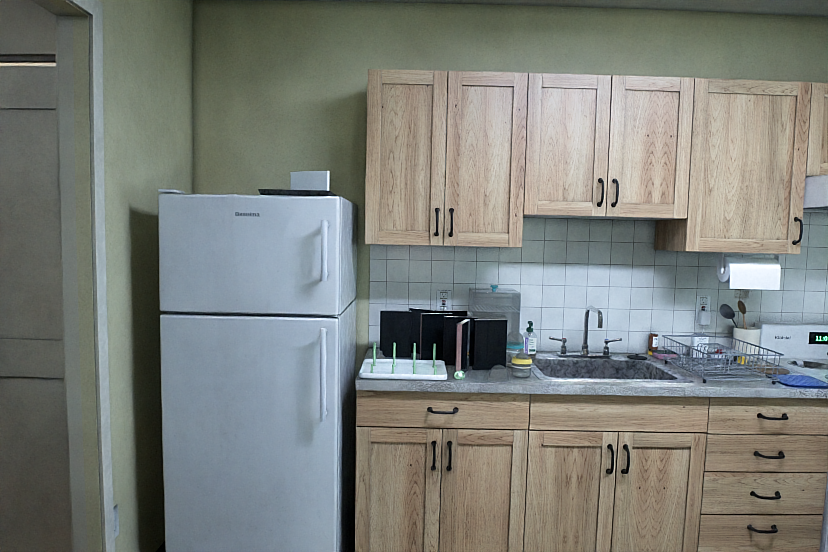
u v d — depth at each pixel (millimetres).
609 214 2438
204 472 2153
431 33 2700
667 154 2423
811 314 2797
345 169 2757
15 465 2104
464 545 2281
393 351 2409
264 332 2106
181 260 2085
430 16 2693
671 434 2229
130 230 2160
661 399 2217
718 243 2446
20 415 2088
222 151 2753
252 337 2108
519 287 2795
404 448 2248
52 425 2090
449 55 2708
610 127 2407
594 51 2702
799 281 2784
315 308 2097
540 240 2775
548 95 2405
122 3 2045
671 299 2795
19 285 2046
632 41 2697
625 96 2403
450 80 2395
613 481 2246
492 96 2407
